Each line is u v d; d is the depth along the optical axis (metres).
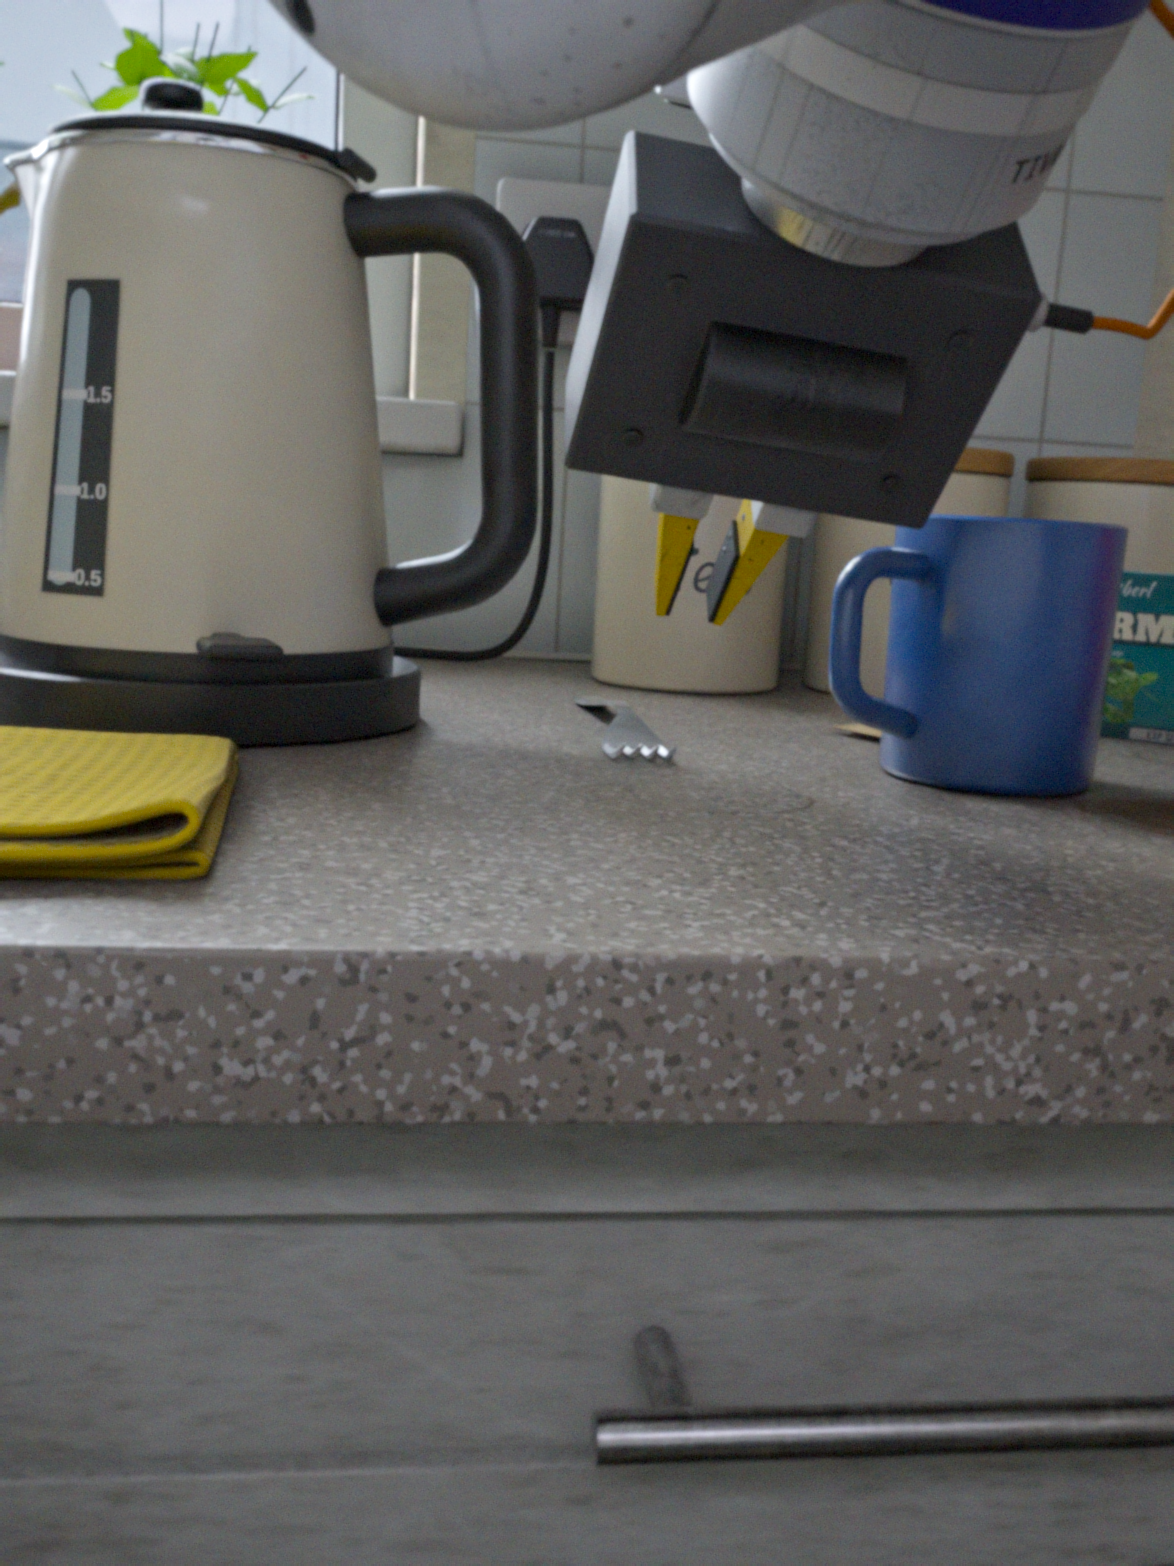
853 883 0.376
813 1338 0.379
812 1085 0.314
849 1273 0.377
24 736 0.449
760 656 0.777
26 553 0.533
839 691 0.510
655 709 0.697
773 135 0.337
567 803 0.459
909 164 0.330
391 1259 0.360
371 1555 0.366
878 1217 0.375
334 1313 0.361
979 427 0.917
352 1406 0.366
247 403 0.521
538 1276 0.366
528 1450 0.373
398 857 0.376
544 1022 0.304
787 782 0.519
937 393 0.409
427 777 0.489
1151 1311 0.391
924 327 0.392
